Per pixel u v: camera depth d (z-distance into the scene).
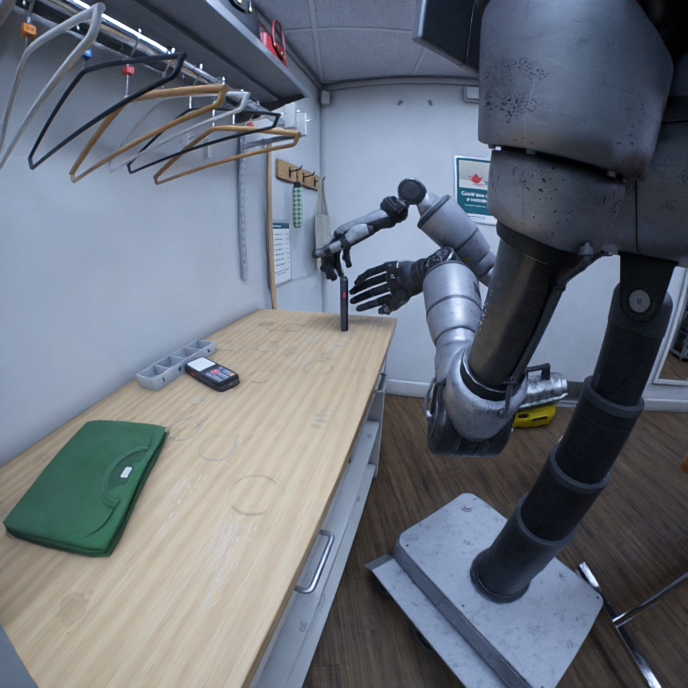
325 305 2.082
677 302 1.212
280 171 1.211
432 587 0.609
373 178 1.671
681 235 0.131
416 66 1.180
